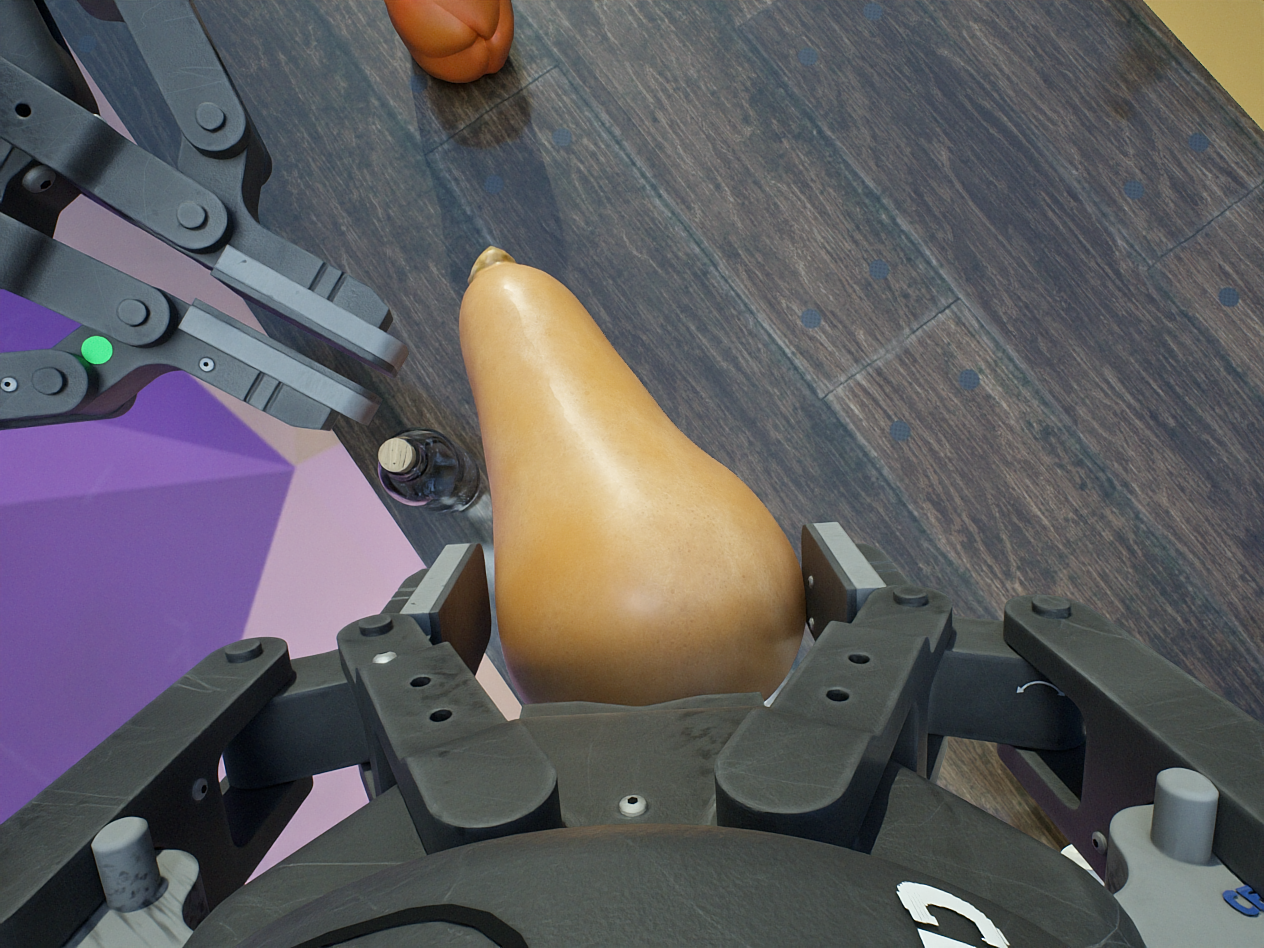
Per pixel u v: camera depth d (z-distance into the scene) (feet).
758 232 1.543
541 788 0.232
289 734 0.382
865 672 0.298
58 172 0.466
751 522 0.499
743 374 1.504
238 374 0.510
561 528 0.488
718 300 1.525
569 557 0.476
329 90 1.602
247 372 0.511
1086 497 1.459
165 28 0.482
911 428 1.483
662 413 0.573
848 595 0.420
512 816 0.221
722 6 1.612
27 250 0.458
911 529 1.457
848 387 1.497
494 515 0.556
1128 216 1.533
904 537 1.455
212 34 1.625
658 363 1.510
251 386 0.512
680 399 1.499
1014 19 1.596
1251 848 0.236
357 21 1.623
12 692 1.449
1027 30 1.592
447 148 1.580
